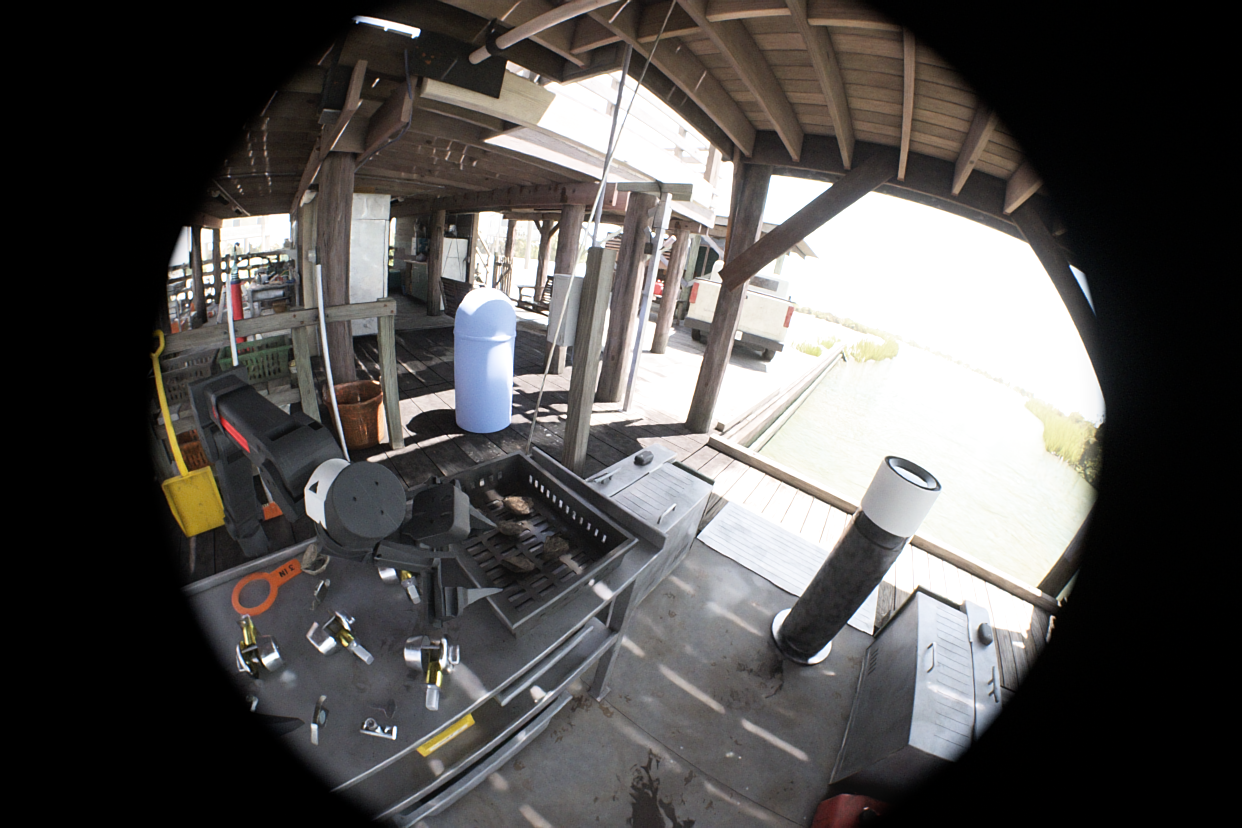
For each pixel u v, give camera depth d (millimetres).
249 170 1852
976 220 1559
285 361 1482
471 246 6186
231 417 231
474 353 2312
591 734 919
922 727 581
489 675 430
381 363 1907
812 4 640
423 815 417
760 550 1903
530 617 469
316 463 241
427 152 2354
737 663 1240
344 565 522
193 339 913
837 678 1160
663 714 1018
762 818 651
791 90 1461
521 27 872
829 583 1155
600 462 2526
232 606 341
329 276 1840
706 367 3026
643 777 796
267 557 445
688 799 730
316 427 264
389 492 240
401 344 4185
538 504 811
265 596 394
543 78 1548
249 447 232
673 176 2629
